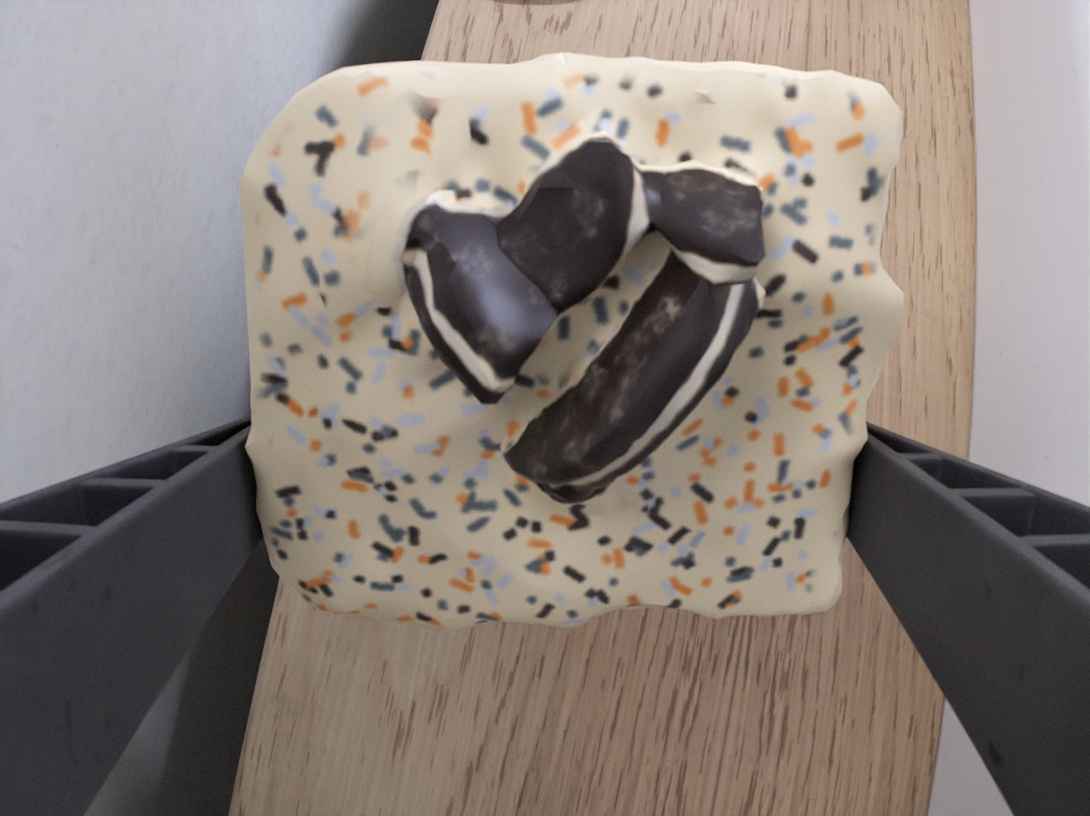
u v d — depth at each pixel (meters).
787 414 0.104
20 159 0.147
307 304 0.095
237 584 0.303
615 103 0.087
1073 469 0.151
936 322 0.227
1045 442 0.164
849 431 0.104
